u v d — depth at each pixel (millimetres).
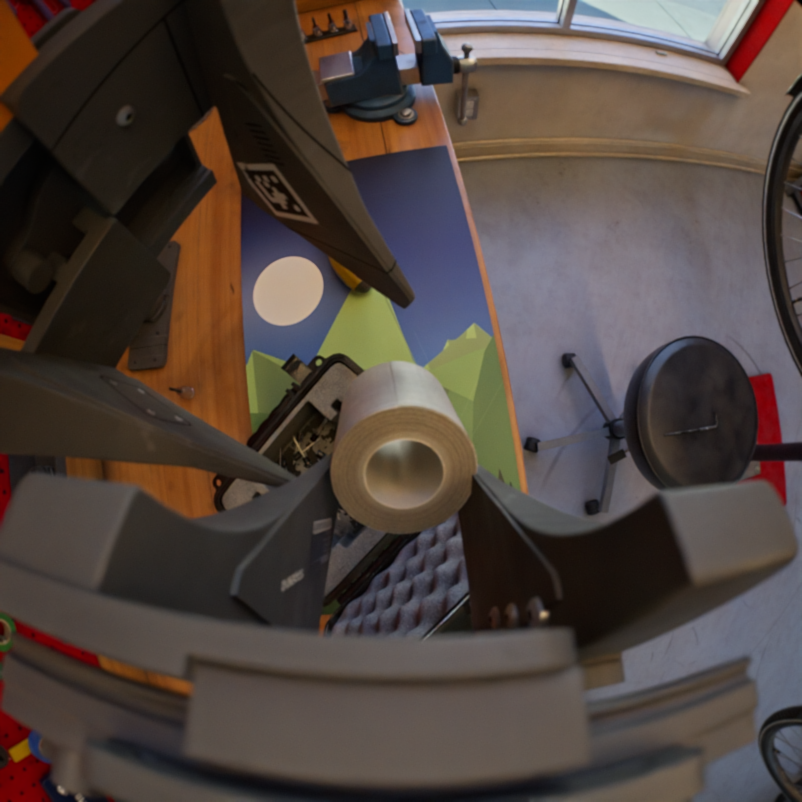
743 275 1294
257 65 64
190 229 544
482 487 105
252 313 515
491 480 109
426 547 358
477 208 1417
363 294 503
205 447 101
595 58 856
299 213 120
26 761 198
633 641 52
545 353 1341
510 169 1425
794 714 369
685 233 1336
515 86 1048
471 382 481
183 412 125
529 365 1342
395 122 532
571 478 1291
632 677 1180
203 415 510
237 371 511
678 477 699
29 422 61
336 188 98
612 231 1364
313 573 105
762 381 1234
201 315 525
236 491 422
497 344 486
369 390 128
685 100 995
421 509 120
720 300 1296
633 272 1341
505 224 1401
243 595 58
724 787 998
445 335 489
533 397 1330
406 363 151
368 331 498
